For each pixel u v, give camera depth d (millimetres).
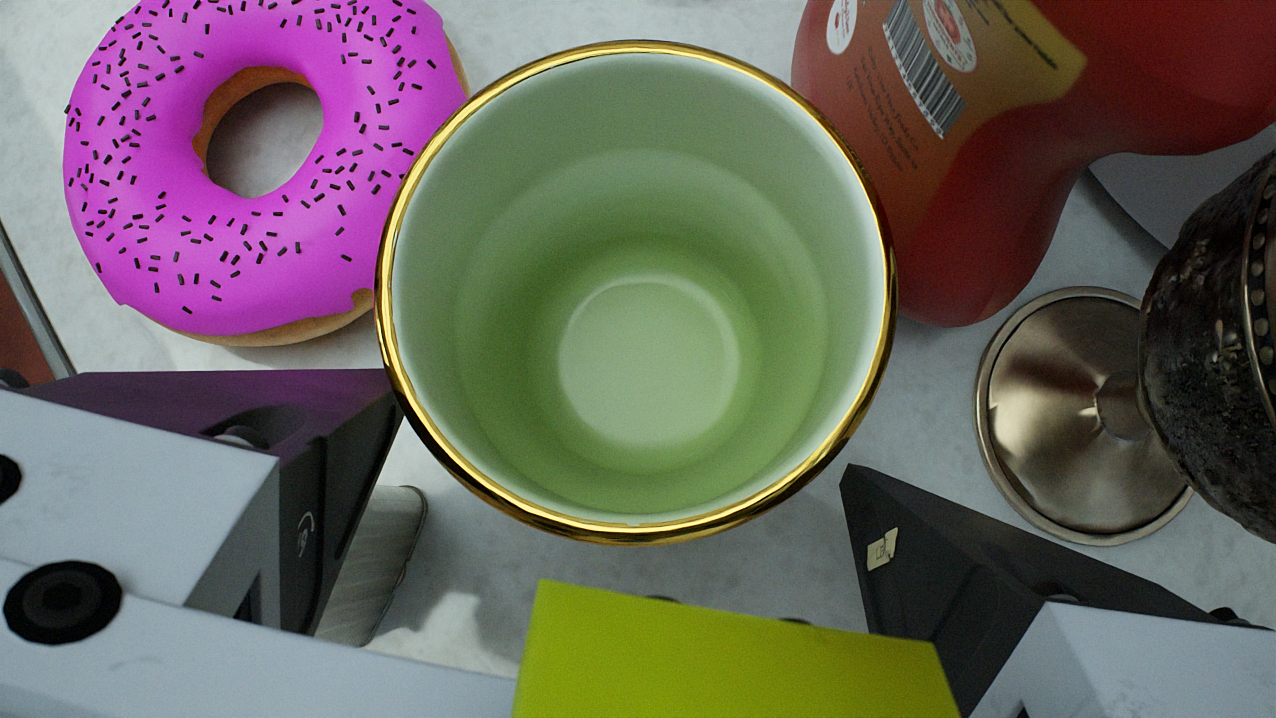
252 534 69
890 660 53
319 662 53
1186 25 72
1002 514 190
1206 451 110
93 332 200
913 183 145
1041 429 186
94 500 61
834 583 187
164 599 55
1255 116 79
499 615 187
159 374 95
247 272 167
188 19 178
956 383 196
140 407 80
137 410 79
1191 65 75
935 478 192
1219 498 112
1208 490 114
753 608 187
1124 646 77
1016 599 87
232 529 63
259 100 212
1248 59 72
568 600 51
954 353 198
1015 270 152
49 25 219
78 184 171
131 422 75
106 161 170
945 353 198
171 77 179
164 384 91
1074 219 204
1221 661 78
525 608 187
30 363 1155
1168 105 81
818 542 189
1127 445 178
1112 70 81
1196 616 91
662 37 214
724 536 190
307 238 168
